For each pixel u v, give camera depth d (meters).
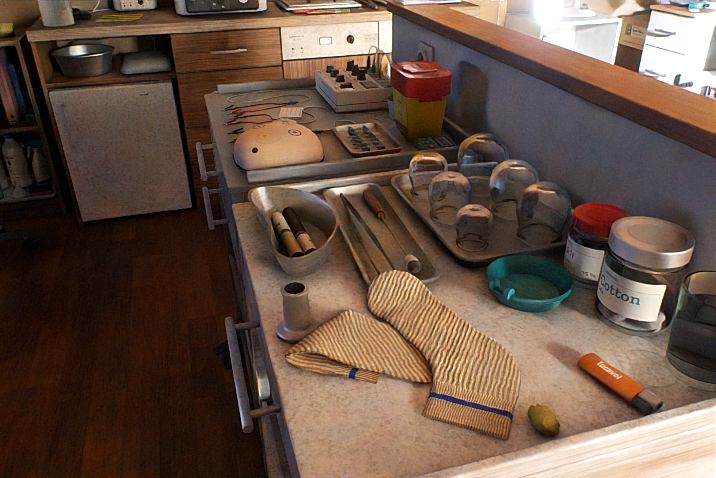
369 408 0.550
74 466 1.543
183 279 2.314
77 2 2.672
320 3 2.642
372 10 2.633
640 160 0.762
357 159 1.031
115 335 2.014
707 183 0.667
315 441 0.516
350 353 0.598
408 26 1.452
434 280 0.717
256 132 1.054
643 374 0.587
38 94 2.581
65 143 2.496
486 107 1.134
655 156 0.736
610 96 0.781
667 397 0.559
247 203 0.931
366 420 0.537
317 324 0.650
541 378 0.583
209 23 2.428
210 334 2.015
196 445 1.600
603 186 0.840
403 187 0.971
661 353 0.614
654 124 0.714
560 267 0.715
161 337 2.003
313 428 0.529
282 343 0.632
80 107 2.448
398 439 0.518
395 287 0.697
